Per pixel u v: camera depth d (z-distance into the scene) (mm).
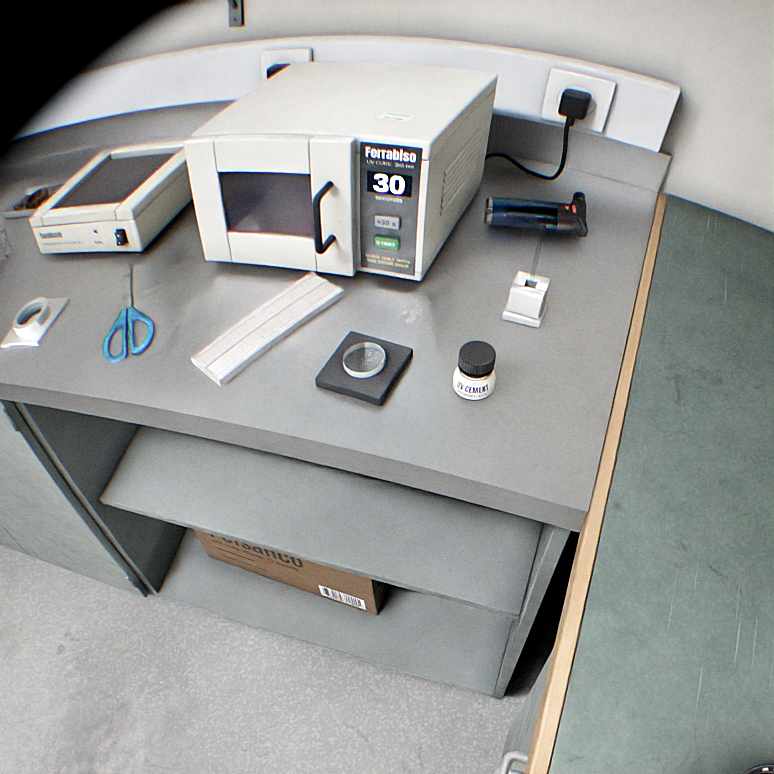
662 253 725
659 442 605
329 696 1316
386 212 540
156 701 1235
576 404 605
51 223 527
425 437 564
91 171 563
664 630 535
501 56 586
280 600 1258
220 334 574
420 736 1321
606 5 521
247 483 954
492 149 763
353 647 1252
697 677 525
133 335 554
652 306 679
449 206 609
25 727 1136
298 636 1239
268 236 563
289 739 1268
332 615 1267
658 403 624
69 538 989
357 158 479
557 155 758
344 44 569
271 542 927
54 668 1202
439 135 471
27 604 1235
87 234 556
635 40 566
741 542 580
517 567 979
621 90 612
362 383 561
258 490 953
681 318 680
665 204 777
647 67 603
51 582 1269
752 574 570
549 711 495
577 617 526
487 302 639
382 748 1298
